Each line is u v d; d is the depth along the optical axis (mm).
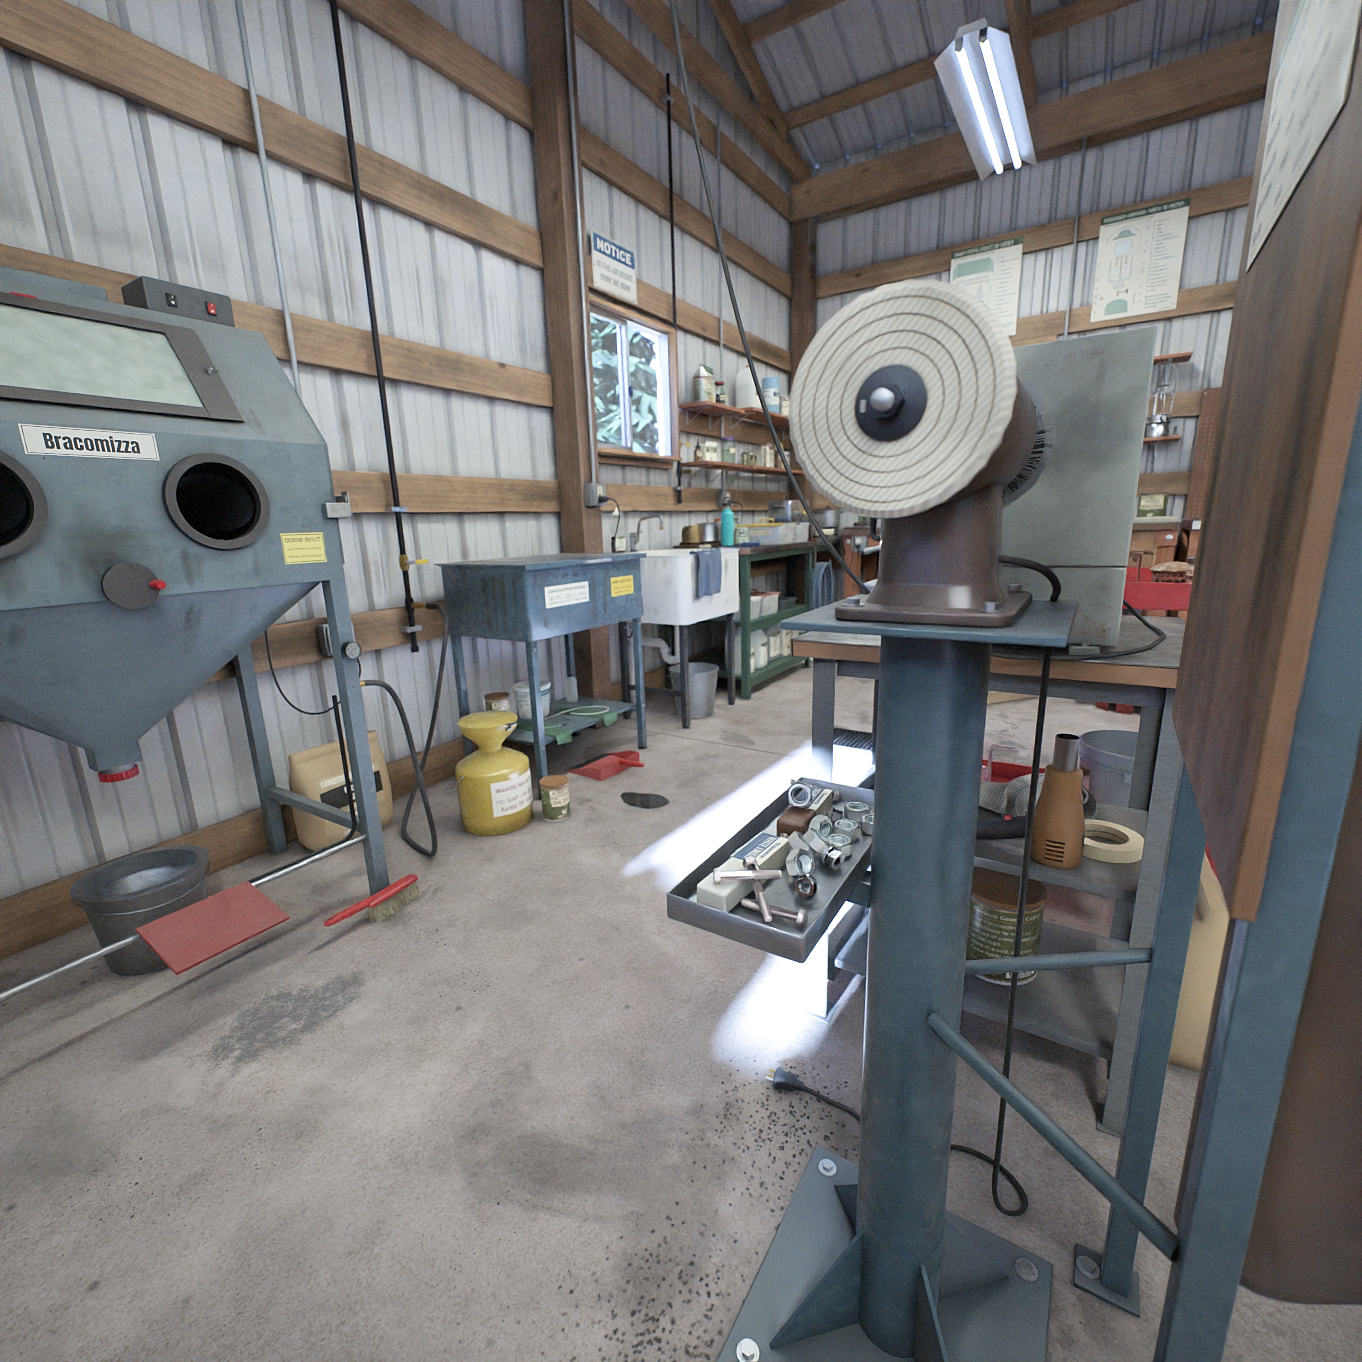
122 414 1277
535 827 2275
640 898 1824
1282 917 378
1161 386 3991
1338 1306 849
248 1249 959
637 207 3484
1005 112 3101
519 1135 1125
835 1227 953
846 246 4940
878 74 4160
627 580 2780
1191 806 707
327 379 2214
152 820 1921
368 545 2396
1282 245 450
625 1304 876
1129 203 4018
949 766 623
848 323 446
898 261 4725
